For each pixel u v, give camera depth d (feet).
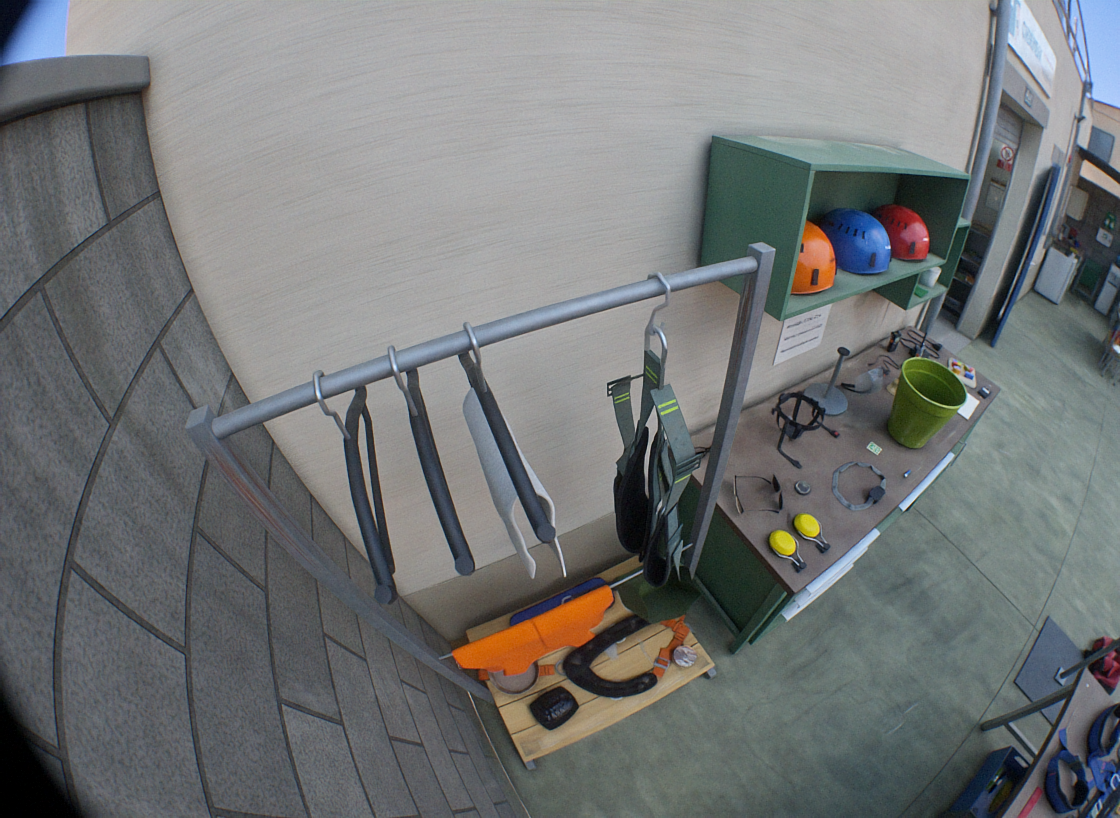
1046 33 4.936
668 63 2.532
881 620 5.599
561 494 4.659
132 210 1.010
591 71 2.340
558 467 4.370
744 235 3.091
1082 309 15.919
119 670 0.389
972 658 4.700
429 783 2.062
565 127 2.500
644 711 4.782
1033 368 11.114
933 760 3.533
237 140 1.457
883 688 4.687
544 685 4.487
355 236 2.195
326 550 2.774
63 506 0.428
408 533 3.780
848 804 3.344
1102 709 1.772
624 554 6.332
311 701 1.466
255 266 1.901
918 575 6.144
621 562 6.456
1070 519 6.395
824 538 4.012
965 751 3.464
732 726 4.555
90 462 0.630
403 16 1.593
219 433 1.190
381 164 2.048
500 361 3.291
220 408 1.822
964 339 12.297
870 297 5.921
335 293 2.306
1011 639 4.739
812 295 3.317
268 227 1.839
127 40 0.587
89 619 0.366
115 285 0.907
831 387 5.509
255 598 1.494
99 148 0.640
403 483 3.423
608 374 3.985
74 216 0.563
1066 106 8.076
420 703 2.989
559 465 4.360
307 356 2.396
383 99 1.834
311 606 2.088
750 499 4.436
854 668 5.034
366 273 2.360
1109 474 7.158
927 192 4.210
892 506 4.261
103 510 0.638
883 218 4.155
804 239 3.127
